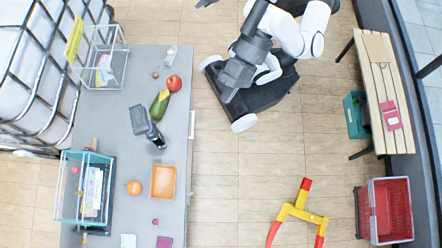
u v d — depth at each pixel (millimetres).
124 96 1205
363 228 1796
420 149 1708
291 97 2264
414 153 1767
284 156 2093
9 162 1899
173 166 1089
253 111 2036
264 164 2062
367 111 2201
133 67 1256
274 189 2003
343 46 2492
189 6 2513
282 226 1914
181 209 1063
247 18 661
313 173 2063
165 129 1168
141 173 1098
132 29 2386
